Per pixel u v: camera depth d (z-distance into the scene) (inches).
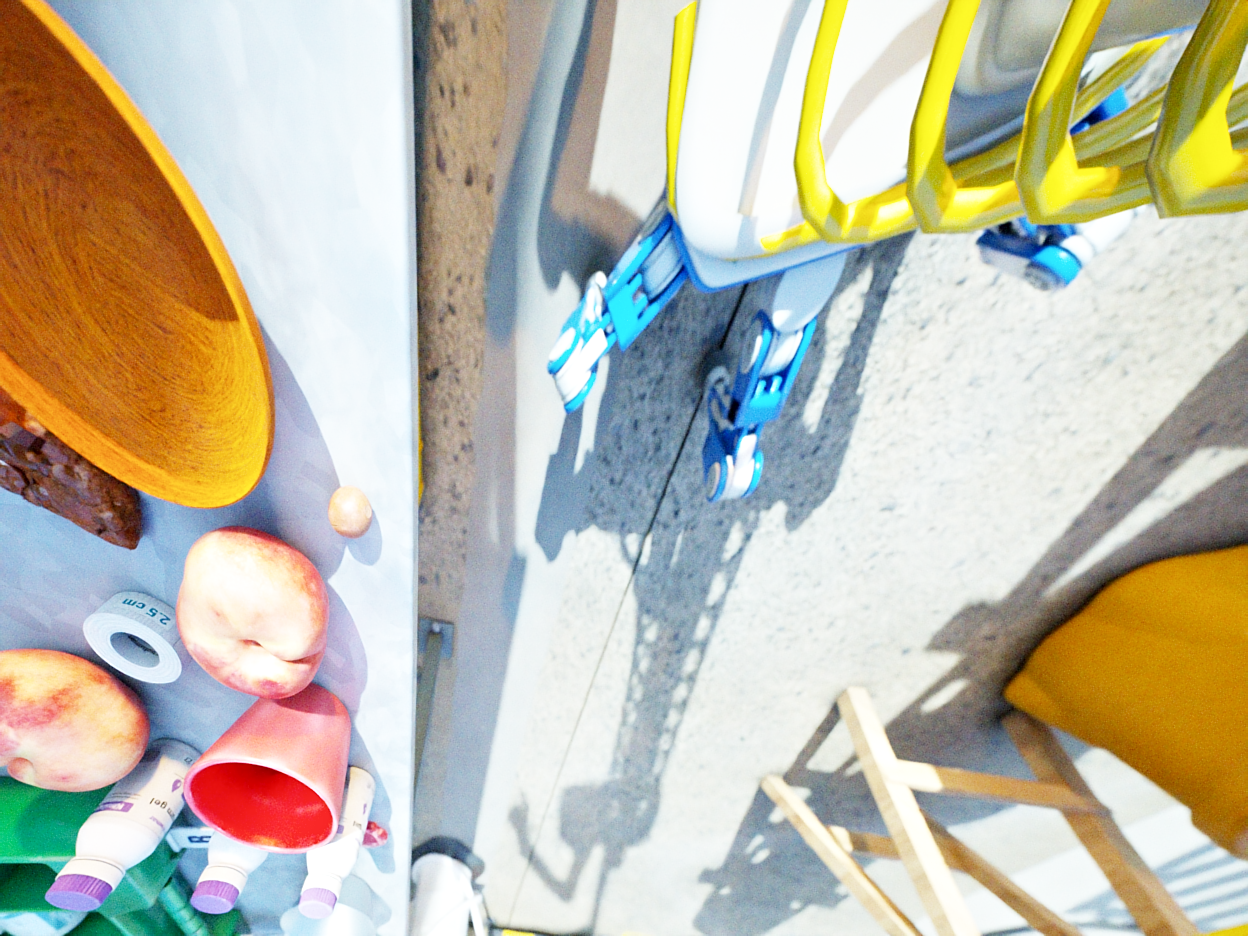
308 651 11.71
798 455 38.32
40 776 14.20
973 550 43.52
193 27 8.22
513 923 94.34
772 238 22.48
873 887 48.79
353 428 10.83
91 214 9.16
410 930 70.39
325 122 8.49
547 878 82.26
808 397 36.15
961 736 56.73
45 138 8.61
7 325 9.25
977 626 48.02
